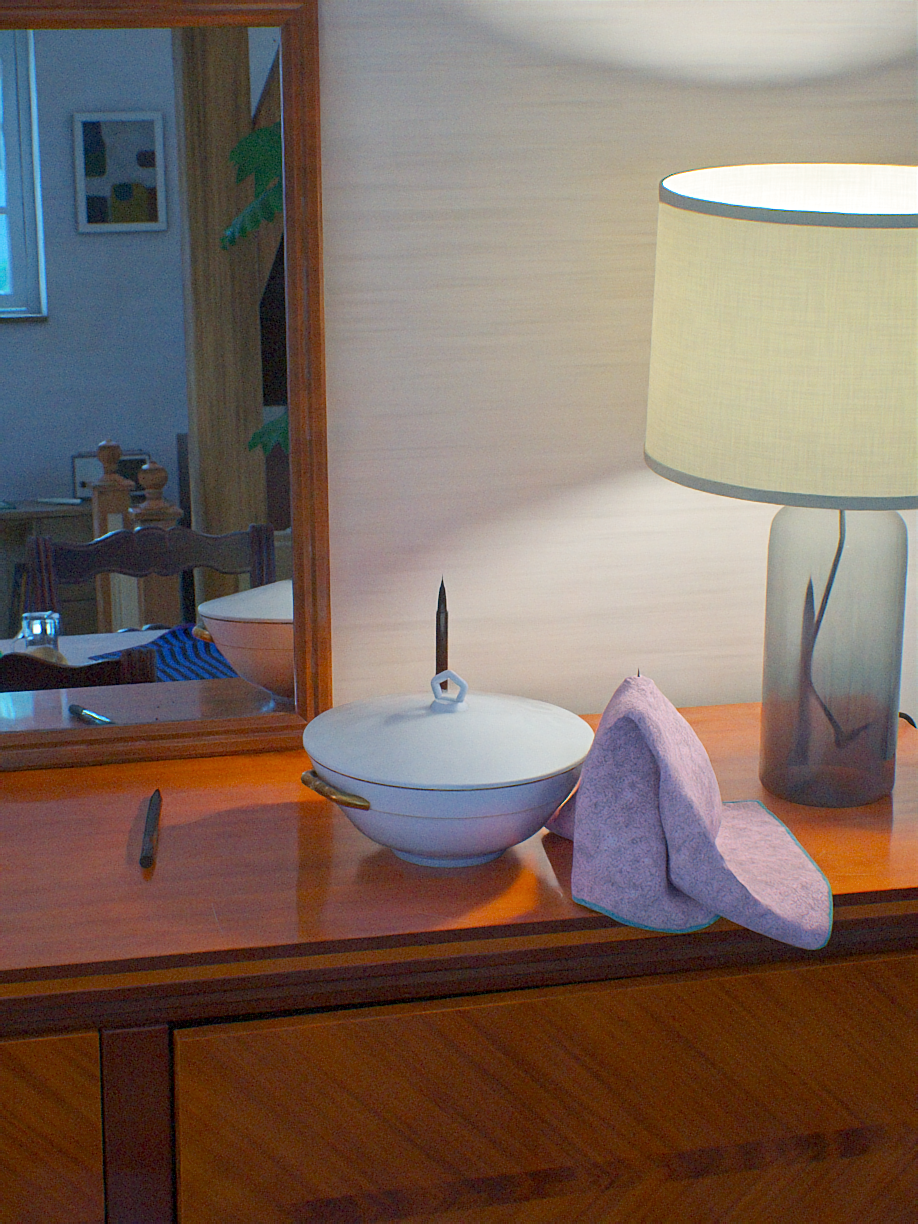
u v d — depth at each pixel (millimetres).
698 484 2081
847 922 2038
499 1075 2004
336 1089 1969
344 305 2302
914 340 1997
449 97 2275
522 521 2395
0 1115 1933
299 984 1949
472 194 2303
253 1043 1941
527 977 2004
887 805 2211
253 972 1932
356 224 2285
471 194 2302
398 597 2386
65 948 1920
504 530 2393
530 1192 2039
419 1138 2000
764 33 2326
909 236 1977
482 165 2298
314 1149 1978
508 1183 2032
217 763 2295
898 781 2266
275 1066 1951
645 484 2414
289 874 2057
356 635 2386
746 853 2080
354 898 2012
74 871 2059
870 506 2025
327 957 1943
